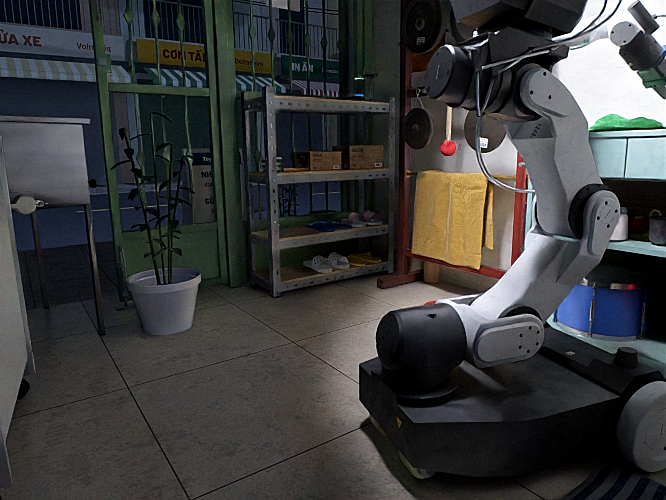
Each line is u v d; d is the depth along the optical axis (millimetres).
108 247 3709
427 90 1022
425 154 2592
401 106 2389
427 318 1044
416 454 964
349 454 1119
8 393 1060
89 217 1790
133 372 1558
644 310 1529
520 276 1161
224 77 2341
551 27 1011
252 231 2518
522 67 993
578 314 1613
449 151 2112
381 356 1062
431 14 2092
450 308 1083
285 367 1583
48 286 2611
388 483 1018
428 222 2336
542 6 940
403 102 2374
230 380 1496
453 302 1180
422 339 1017
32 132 1567
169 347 1759
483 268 2101
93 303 2296
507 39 959
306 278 2436
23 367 1295
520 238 1919
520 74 994
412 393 1027
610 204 1092
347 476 1042
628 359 1074
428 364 1024
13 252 1332
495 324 1049
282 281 2355
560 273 1132
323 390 1425
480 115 1014
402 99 2377
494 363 1069
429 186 2297
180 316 1888
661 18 1600
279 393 1411
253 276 2516
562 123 1029
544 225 1206
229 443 1168
